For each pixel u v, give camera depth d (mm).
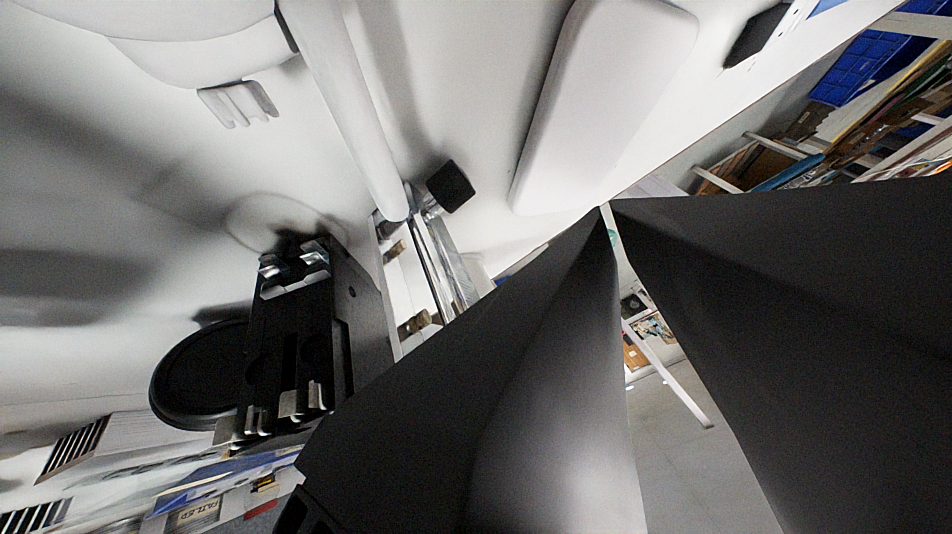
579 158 134
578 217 210
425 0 69
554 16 85
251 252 112
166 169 77
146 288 106
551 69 95
